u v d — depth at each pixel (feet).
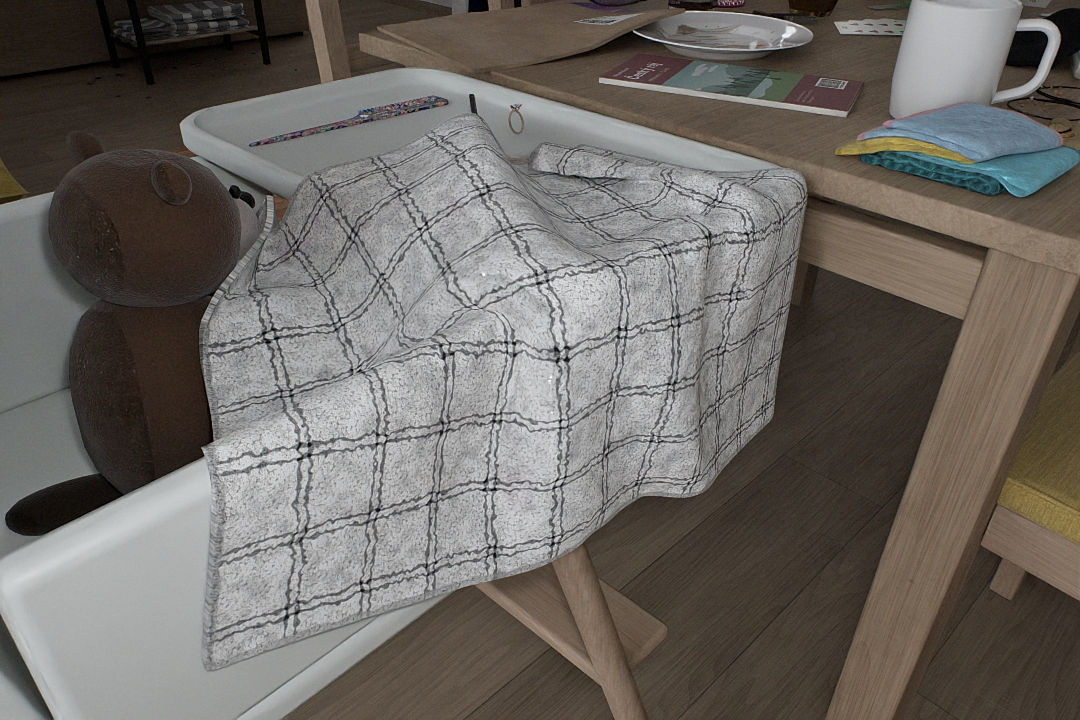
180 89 11.209
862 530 4.407
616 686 2.272
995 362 1.987
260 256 1.776
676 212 1.775
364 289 1.639
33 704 1.114
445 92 2.584
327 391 1.254
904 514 2.337
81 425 1.583
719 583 4.078
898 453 4.959
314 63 12.545
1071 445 2.584
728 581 4.090
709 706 3.506
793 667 3.678
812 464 4.856
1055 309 1.846
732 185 1.707
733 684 3.599
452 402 1.383
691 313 1.590
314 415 1.208
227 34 12.994
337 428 1.221
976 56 2.096
